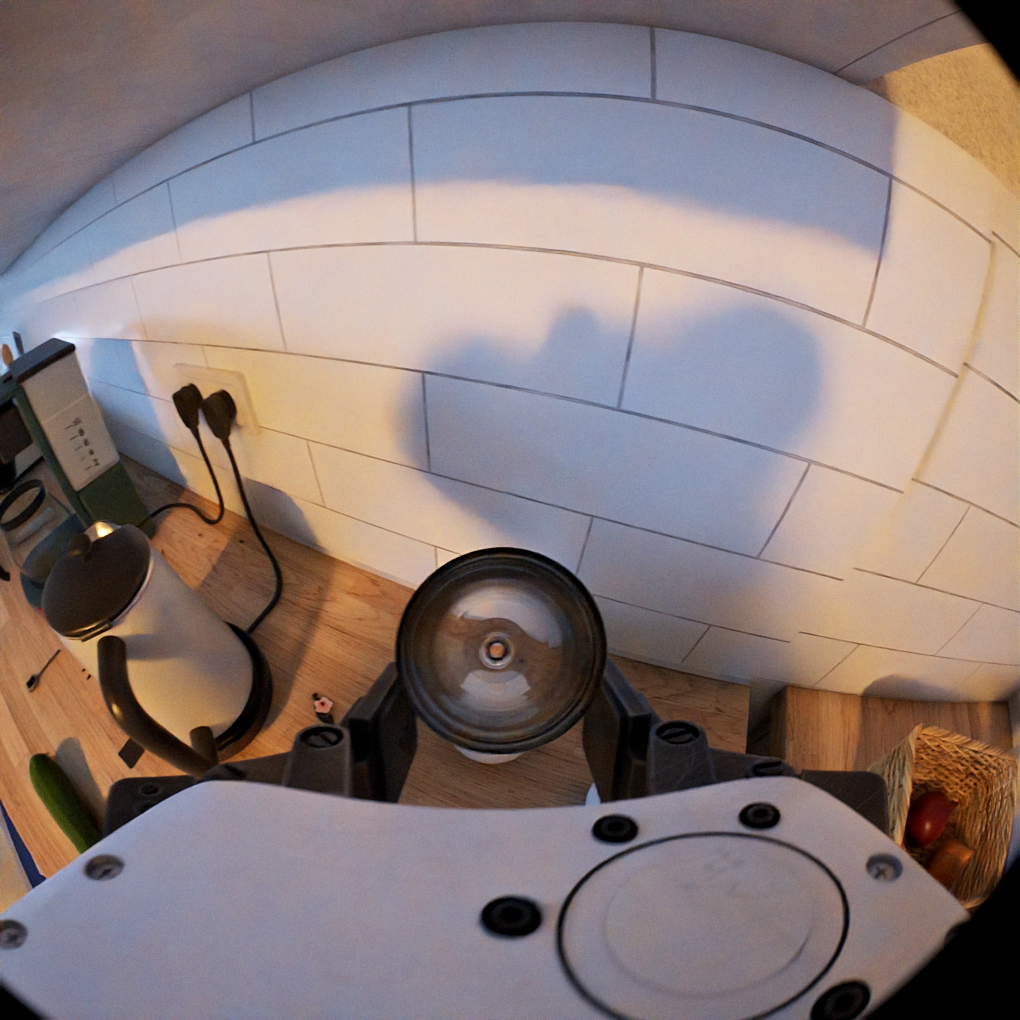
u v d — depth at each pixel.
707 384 0.233
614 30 0.130
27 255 0.556
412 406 0.348
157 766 0.297
